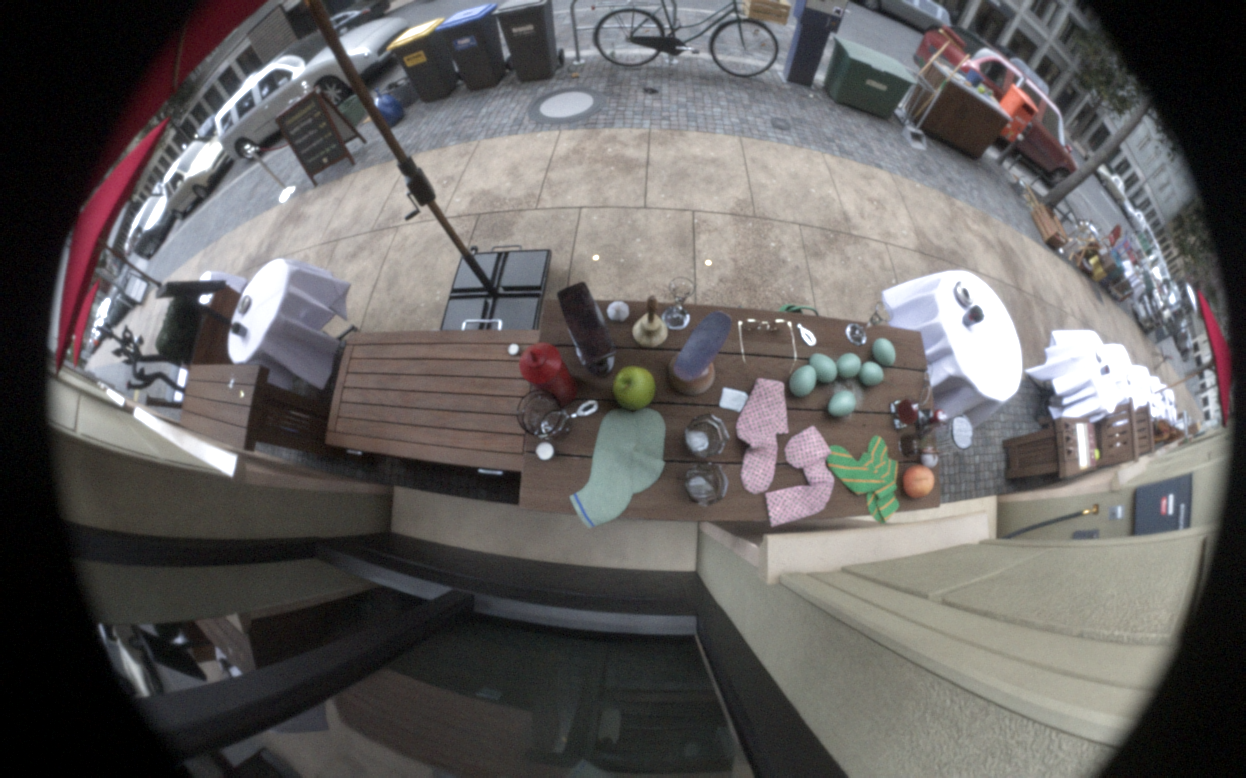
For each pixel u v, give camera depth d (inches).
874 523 42.03
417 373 47.23
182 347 35.08
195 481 18.55
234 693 5.08
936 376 44.17
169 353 31.01
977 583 13.44
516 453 44.63
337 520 46.08
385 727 40.48
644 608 38.34
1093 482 32.93
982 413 42.67
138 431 16.79
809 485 29.34
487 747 41.53
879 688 9.76
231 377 32.12
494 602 36.41
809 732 13.13
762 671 21.89
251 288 45.49
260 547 26.24
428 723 42.10
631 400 28.09
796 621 19.44
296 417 43.72
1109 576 4.85
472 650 47.35
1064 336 53.02
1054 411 58.63
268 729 18.19
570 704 45.17
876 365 29.92
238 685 5.86
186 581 13.24
